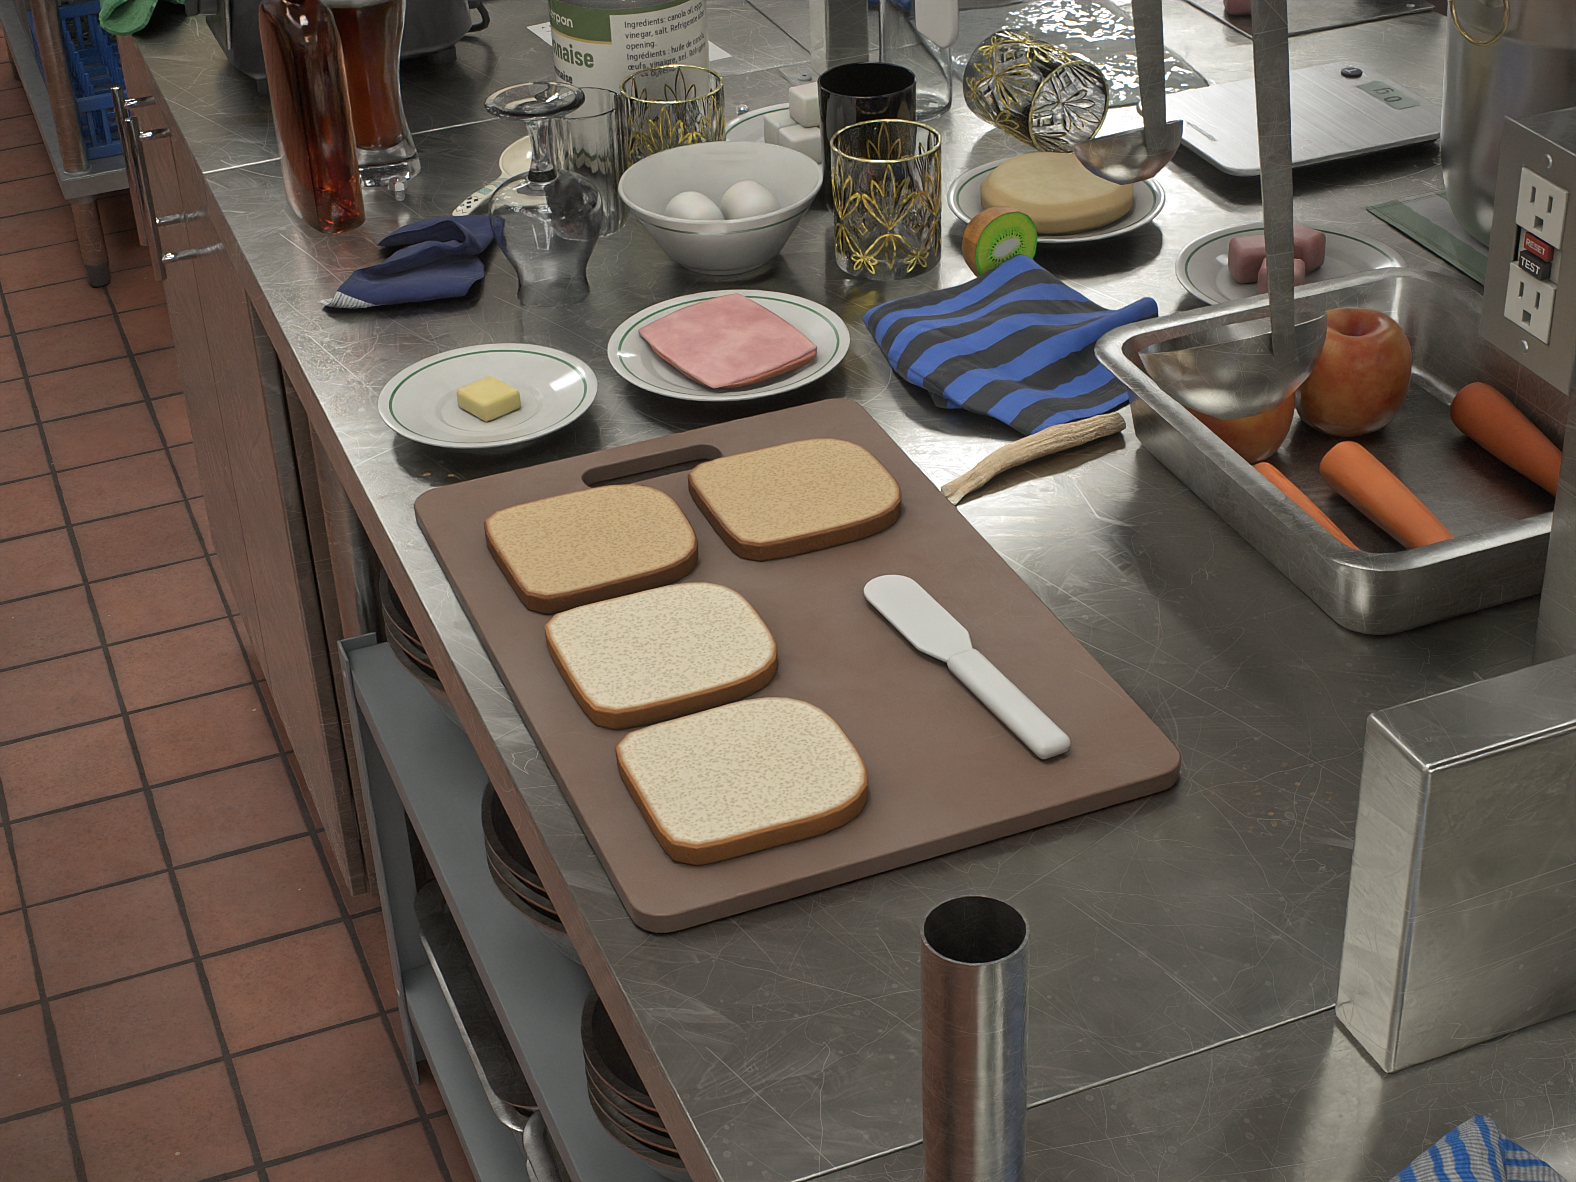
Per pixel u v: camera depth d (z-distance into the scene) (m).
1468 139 1.723
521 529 1.458
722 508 1.469
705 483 1.495
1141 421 1.537
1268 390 1.276
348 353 1.721
